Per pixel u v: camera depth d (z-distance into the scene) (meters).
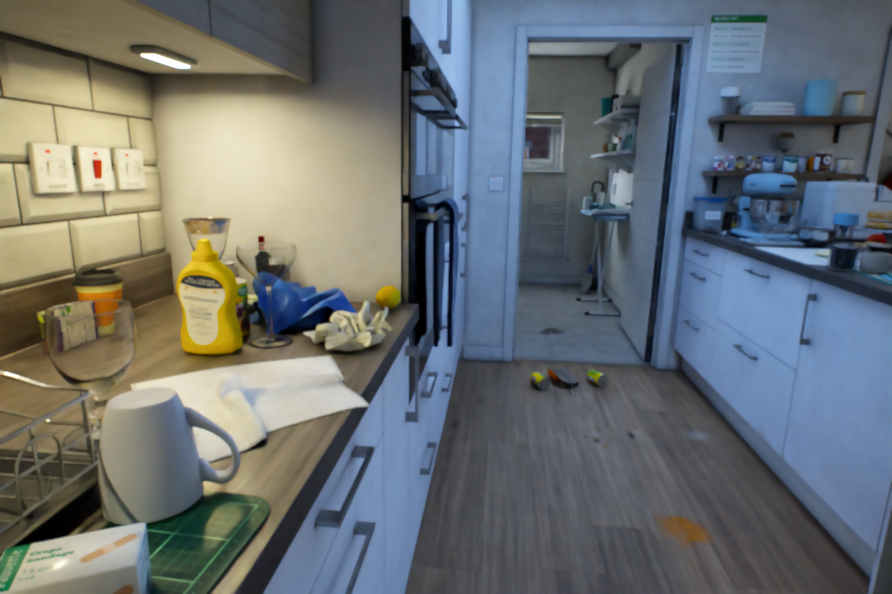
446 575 1.712
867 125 3.160
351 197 1.273
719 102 3.203
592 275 6.024
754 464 2.411
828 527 1.955
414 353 1.291
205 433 0.655
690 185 3.318
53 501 0.513
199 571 0.430
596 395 3.128
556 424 2.757
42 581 0.348
